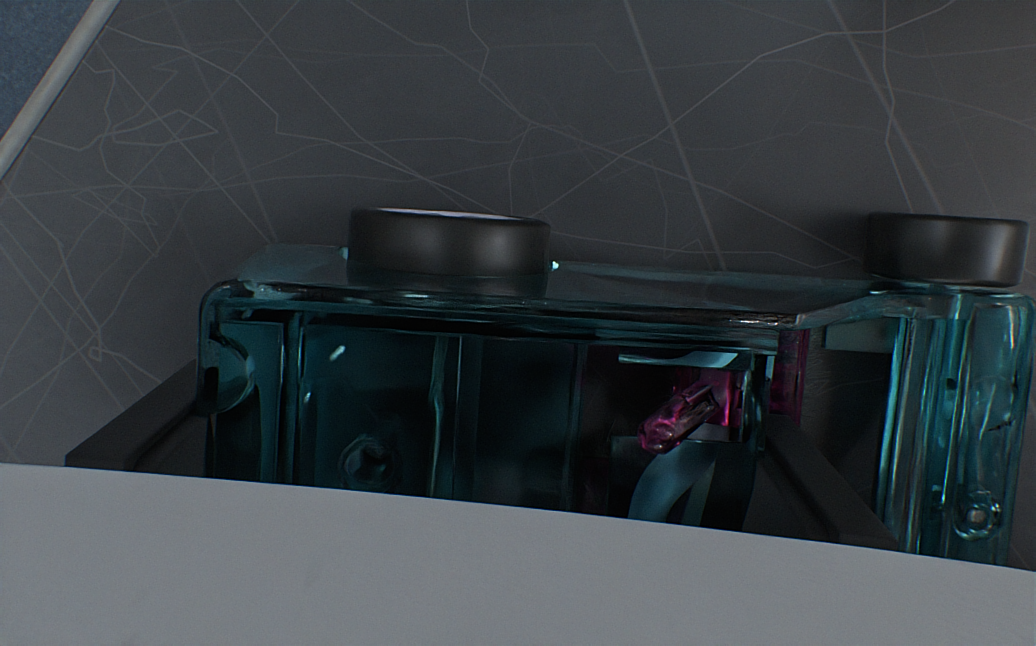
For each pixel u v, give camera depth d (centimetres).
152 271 14.2
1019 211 15.0
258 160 14.1
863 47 14.5
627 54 14.2
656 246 14.6
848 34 14.4
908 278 13.3
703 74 14.3
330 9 13.9
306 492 5.5
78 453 9.0
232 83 13.9
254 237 14.2
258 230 14.2
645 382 14.9
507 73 14.1
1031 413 15.4
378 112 14.1
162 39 13.8
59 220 14.0
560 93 14.2
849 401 15.2
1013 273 13.2
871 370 15.1
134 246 14.1
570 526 5.5
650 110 14.4
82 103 13.8
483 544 5.1
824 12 14.3
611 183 14.5
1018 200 14.9
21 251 14.0
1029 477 15.6
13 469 5.5
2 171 14.2
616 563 5.1
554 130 14.3
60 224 14.0
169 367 14.4
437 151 14.2
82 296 14.2
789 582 5.1
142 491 5.4
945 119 14.7
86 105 13.8
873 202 14.8
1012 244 13.1
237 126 14.0
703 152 14.5
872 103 14.6
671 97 14.4
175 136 14.0
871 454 15.3
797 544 5.6
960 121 14.7
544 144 14.3
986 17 14.5
